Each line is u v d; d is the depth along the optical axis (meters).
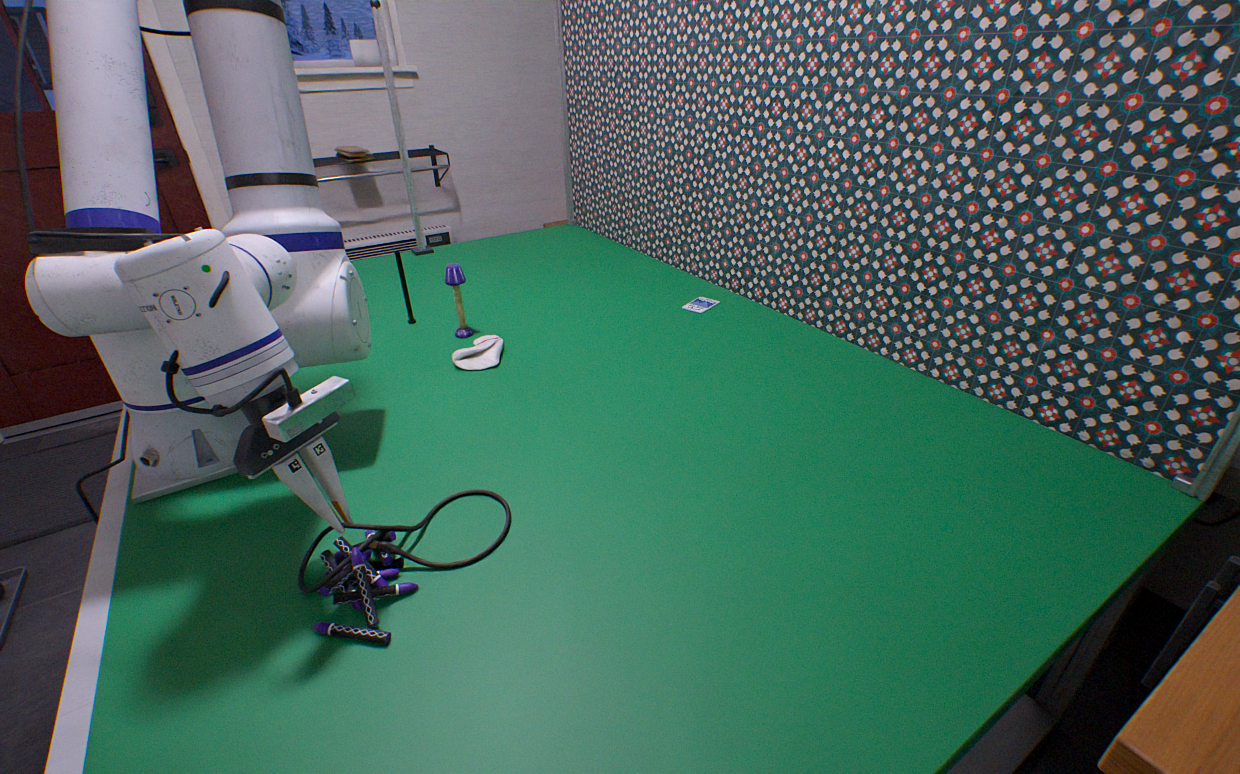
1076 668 0.998
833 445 0.946
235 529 0.800
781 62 1.224
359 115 2.499
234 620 0.670
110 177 0.670
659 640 0.637
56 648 1.480
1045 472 0.877
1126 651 1.423
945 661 0.610
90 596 0.707
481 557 0.743
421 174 2.728
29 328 2.213
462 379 1.160
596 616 0.666
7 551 1.777
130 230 0.667
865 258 1.185
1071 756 1.215
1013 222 0.937
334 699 0.585
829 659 0.614
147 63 2.087
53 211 2.118
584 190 2.074
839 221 1.213
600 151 1.914
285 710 0.576
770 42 1.234
